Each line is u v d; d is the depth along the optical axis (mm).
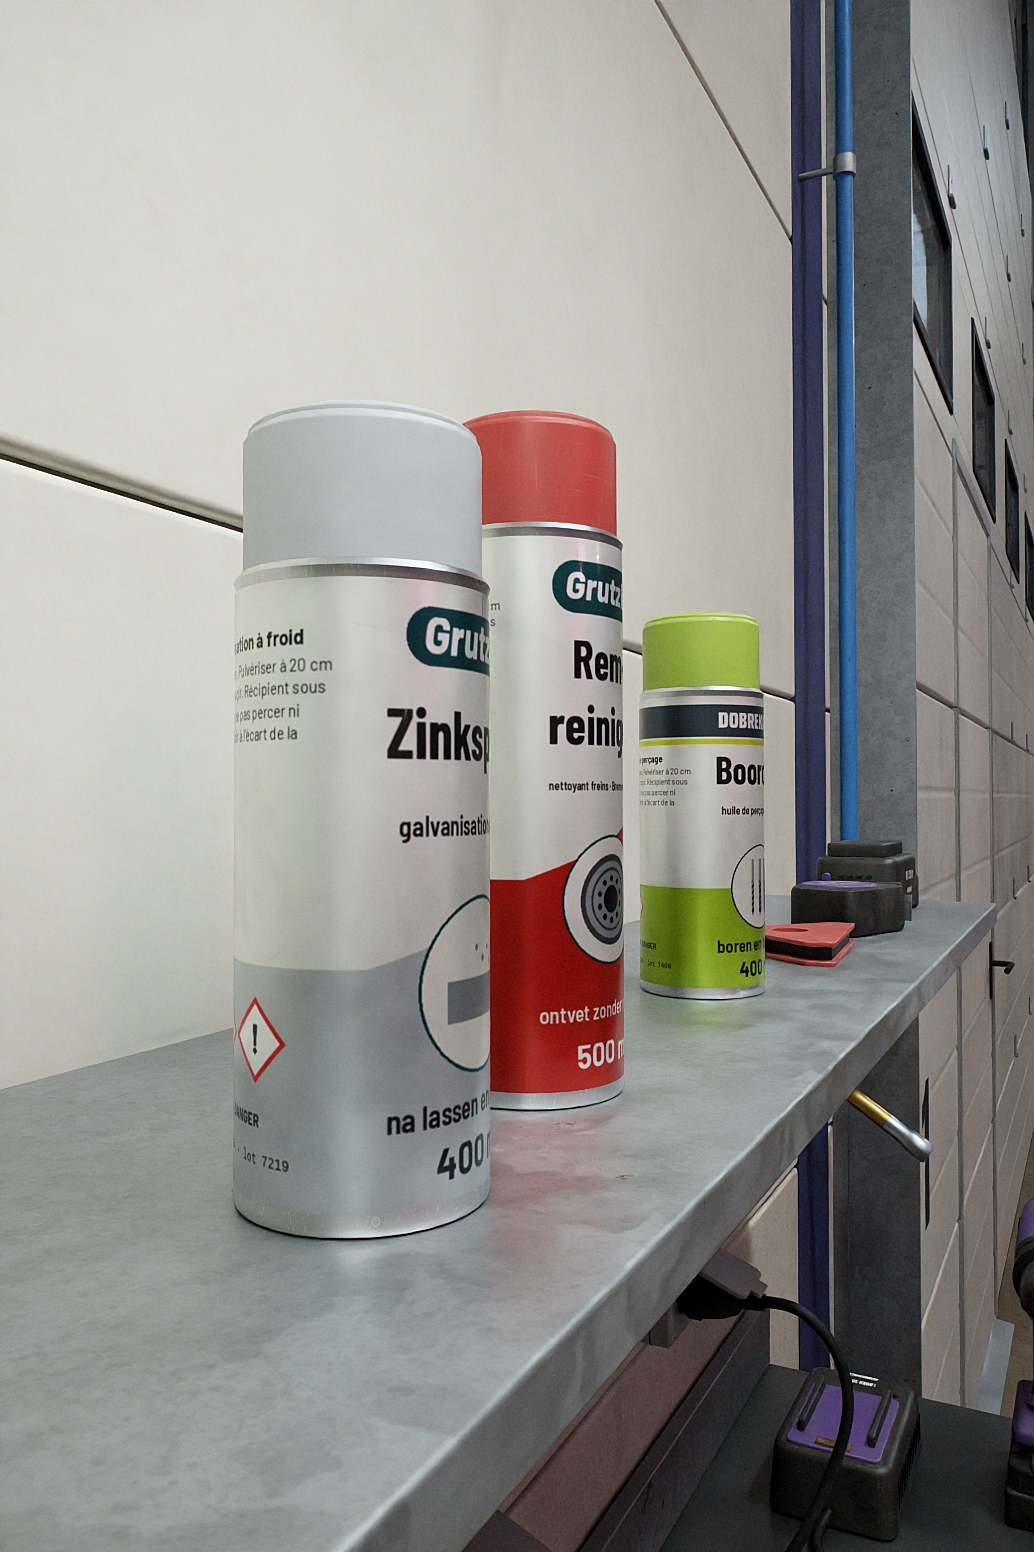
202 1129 361
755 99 1350
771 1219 1364
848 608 1491
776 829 1403
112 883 463
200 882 508
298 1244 268
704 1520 995
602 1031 391
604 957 393
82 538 451
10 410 421
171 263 496
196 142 510
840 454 1501
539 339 821
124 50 473
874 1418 1026
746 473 1299
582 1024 386
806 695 1546
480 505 302
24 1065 424
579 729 387
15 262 424
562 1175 316
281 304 562
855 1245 1655
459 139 721
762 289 1369
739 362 1278
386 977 272
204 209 514
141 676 478
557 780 384
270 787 277
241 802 287
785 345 1467
